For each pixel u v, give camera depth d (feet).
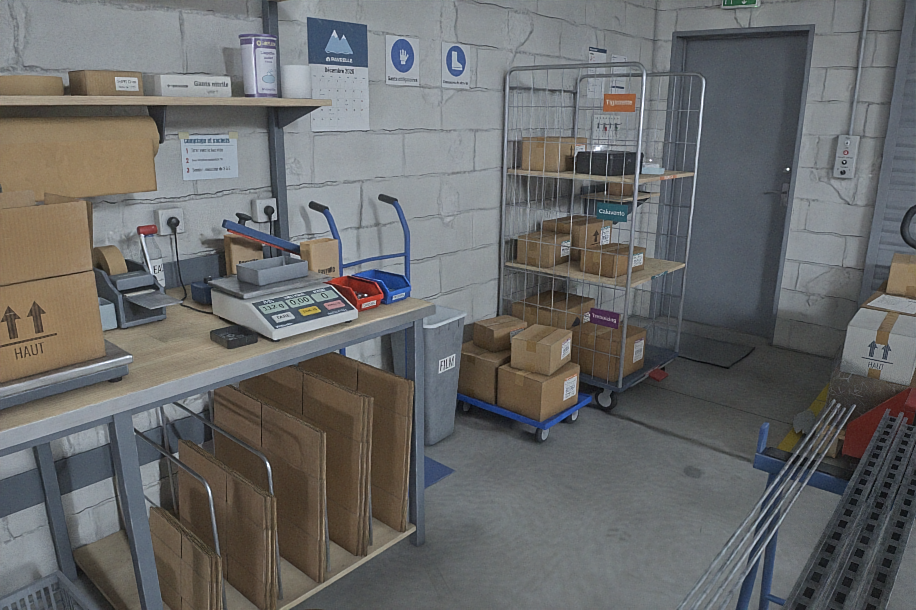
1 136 5.110
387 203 9.593
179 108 7.009
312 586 6.505
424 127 9.862
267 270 5.966
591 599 6.779
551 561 7.378
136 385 4.657
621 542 7.715
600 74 12.258
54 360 4.367
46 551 6.786
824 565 3.628
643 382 12.449
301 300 5.976
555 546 7.643
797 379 12.618
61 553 6.738
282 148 7.898
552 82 12.125
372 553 7.043
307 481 6.426
